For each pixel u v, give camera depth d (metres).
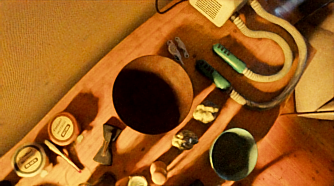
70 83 0.370
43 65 0.256
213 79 0.380
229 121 0.388
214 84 0.399
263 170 1.129
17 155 0.294
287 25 0.445
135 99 0.367
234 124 0.388
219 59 0.412
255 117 0.399
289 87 0.406
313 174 1.176
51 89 0.322
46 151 0.308
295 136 1.211
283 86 0.426
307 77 0.848
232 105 0.396
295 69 0.443
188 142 0.317
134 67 0.347
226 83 0.378
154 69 0.368
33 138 0.325
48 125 0.312
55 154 0.326
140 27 0.401
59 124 0.315
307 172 1.172
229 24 0.437
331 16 0.784
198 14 0.429
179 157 0.360
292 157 1.177
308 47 0.466
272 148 1.167
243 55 0.424
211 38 0.420
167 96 0.377
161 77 0.380
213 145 0.320
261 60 0.430
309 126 1.245
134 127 0.317
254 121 0.396
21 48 0.202
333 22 0.802
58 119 0.317
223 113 0.389
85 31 0.285
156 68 0.367
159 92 0.377
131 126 0.315
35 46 0.217
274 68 0.432
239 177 0.321
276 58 0.439
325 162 1.208
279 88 0.423
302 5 1.404
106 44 0.380
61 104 0.346
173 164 0.356
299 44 0.446
